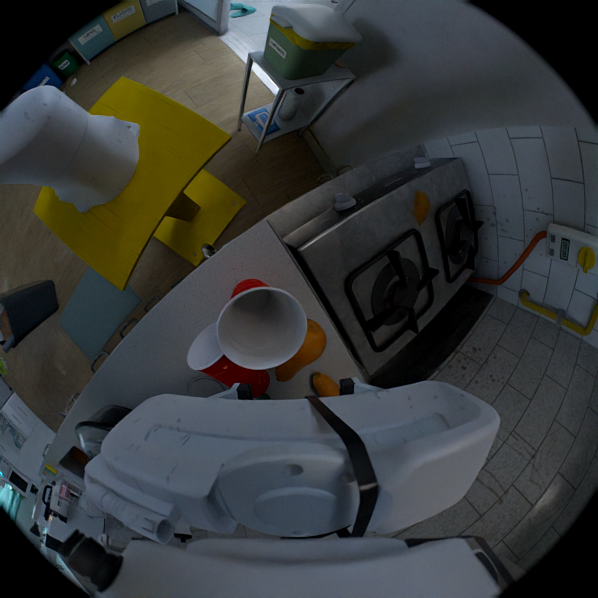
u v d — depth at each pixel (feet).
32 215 1.310
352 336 1.281
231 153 2.689
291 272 0.878
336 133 2.265
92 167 0.392
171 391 0.902
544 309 0.896
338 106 1.762
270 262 0.834
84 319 2.695
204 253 0.967
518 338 1.146
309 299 0.954
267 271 0.844
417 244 1.188
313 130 2.580
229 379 0.736
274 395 1.116
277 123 2.277
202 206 2.880
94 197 0.566
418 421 0.238
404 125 1.338
